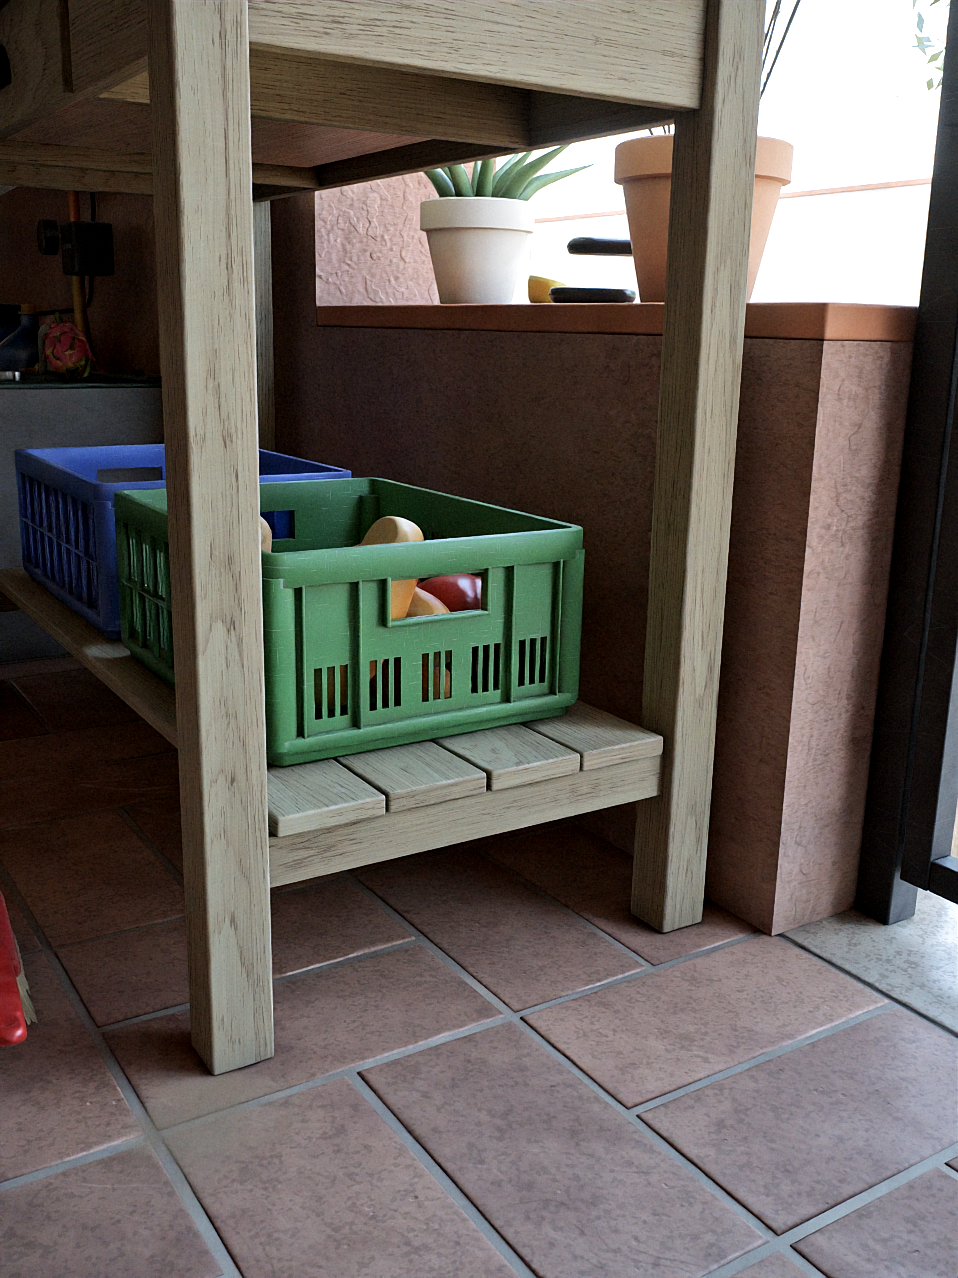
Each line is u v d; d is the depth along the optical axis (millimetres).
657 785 1061
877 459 1028
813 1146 811
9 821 1306
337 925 1096
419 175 1769
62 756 1503
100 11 848
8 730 1593
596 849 1268
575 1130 822
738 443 1056
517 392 1331
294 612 921
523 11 830
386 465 1607
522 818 987
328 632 943
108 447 1641
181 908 1121
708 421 984
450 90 1089
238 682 812
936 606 1028
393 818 919
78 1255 702
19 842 1254
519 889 1174
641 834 1099
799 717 1047
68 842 1257
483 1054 907
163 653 1154
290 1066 886
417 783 925
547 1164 788
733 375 988
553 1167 785
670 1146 811
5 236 3309
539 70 847
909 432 1030
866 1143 815
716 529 1015
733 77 921
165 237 747
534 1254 711
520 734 1040
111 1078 868
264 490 1296
